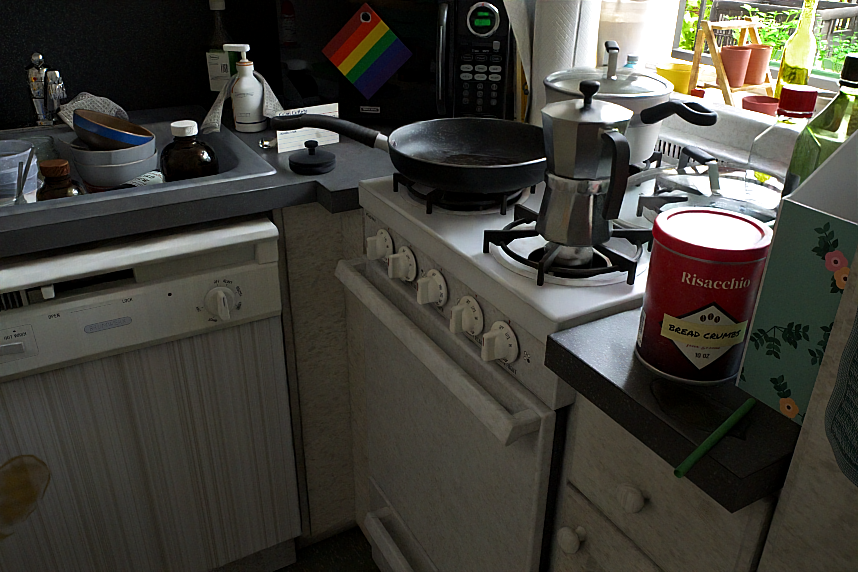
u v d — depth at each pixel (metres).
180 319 1.157
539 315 0.786
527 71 1.341
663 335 0.673
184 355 1.205
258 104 1.429
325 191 1.164
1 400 1.086
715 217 0.683
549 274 0.967
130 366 1.166
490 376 0.908
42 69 1.402
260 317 1.232
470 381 0.883
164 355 1.187
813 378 0.603
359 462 1.491
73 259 1.053
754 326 0.643
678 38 1.865
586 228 0.841
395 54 1.404
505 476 0.930
